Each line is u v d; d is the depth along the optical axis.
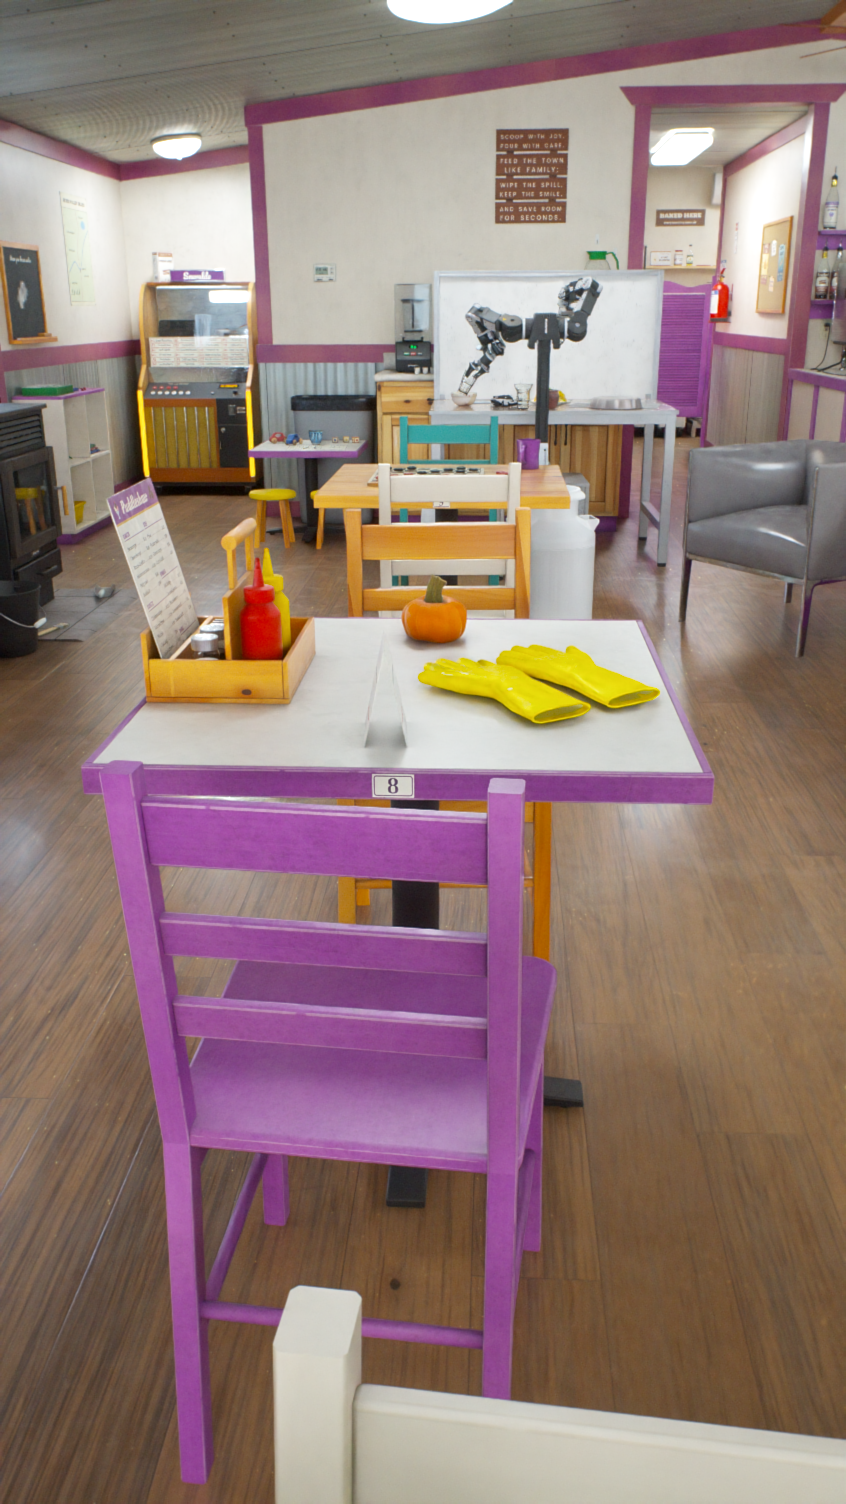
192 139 7.666
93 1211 1.792
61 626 5.031
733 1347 1.552
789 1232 1.745
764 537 4.656
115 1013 2.297
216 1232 1.750
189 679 1.669
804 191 7.014
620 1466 0.469
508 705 1.616
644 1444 0.466
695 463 4.892
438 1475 0.482
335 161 7.072
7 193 6.593
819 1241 1.727
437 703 1.675
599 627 2.070
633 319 6.586
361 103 6.942
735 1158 1.897
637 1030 2.234
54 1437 1.433
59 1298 1.635
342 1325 0.480
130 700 4.142
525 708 1.589
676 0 5.797
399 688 1.742
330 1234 1.745
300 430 7.339
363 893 2.696
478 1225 1.761
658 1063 2.136
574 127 6.941
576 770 1.431
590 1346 1.555
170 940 1.147
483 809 2.196
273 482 7.745
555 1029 2.239
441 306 6.602
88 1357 1.542
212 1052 1.389
